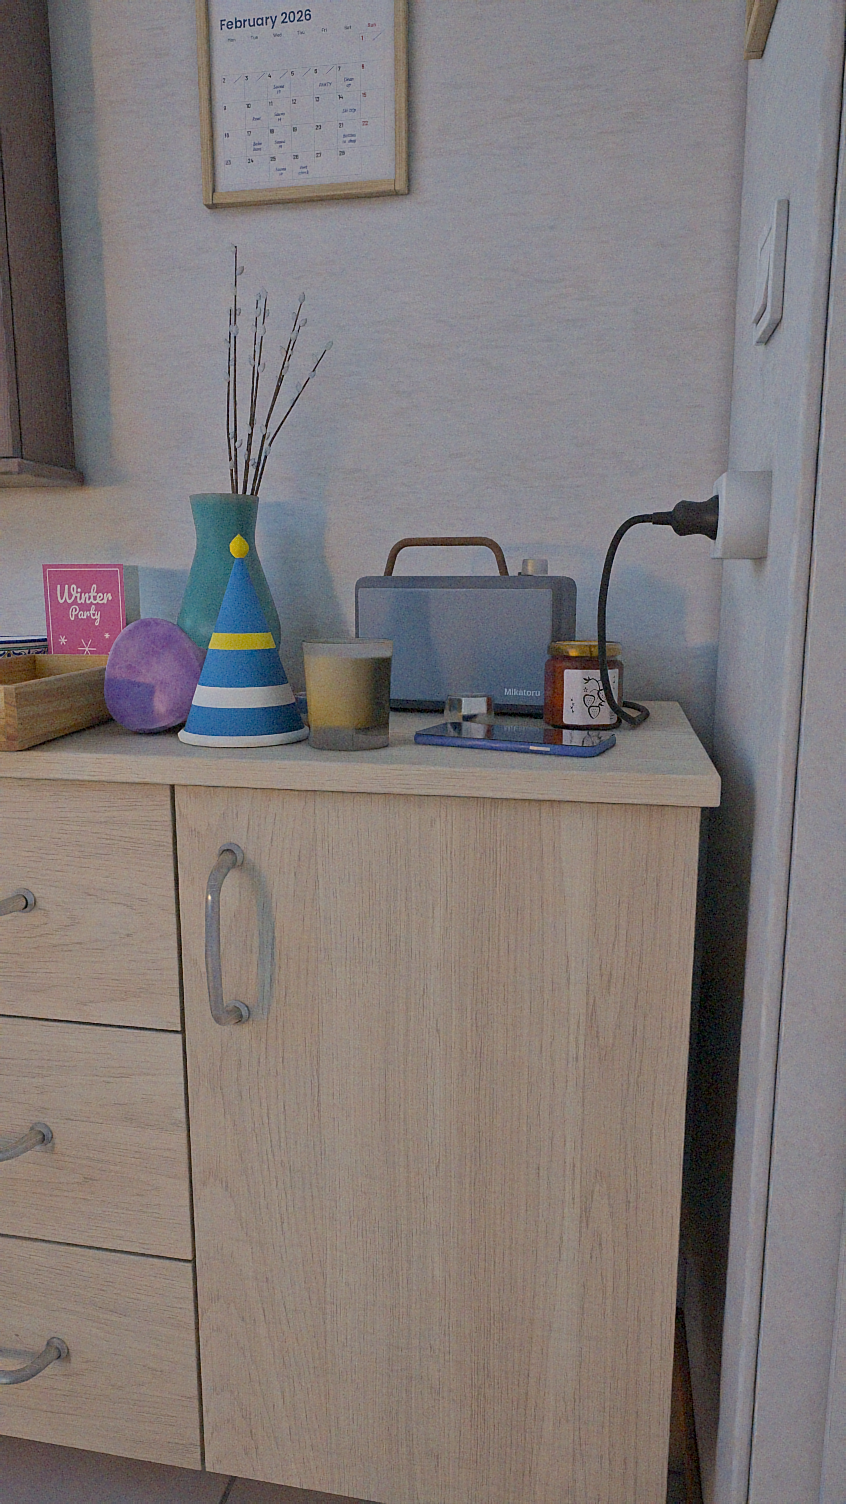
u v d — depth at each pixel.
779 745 0.589
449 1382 0.769
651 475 1.024
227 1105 0.764
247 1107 0.761
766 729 0.635
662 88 0.960
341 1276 0.771
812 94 0.548
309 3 1.000
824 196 0.533
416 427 1.061
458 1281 0.752
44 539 1.165
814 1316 0.638
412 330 1.044
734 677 0.896
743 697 0.832
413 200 1.022
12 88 1.001
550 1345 0.746
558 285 1.009
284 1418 0.805
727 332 0.987
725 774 0.939
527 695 0.897
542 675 0.890
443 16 0.986
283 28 1.009
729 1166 0.824
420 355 1.047
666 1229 0.712
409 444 1.065
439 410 1.053
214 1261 0.791
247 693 0.753
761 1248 0.644
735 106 0.951
